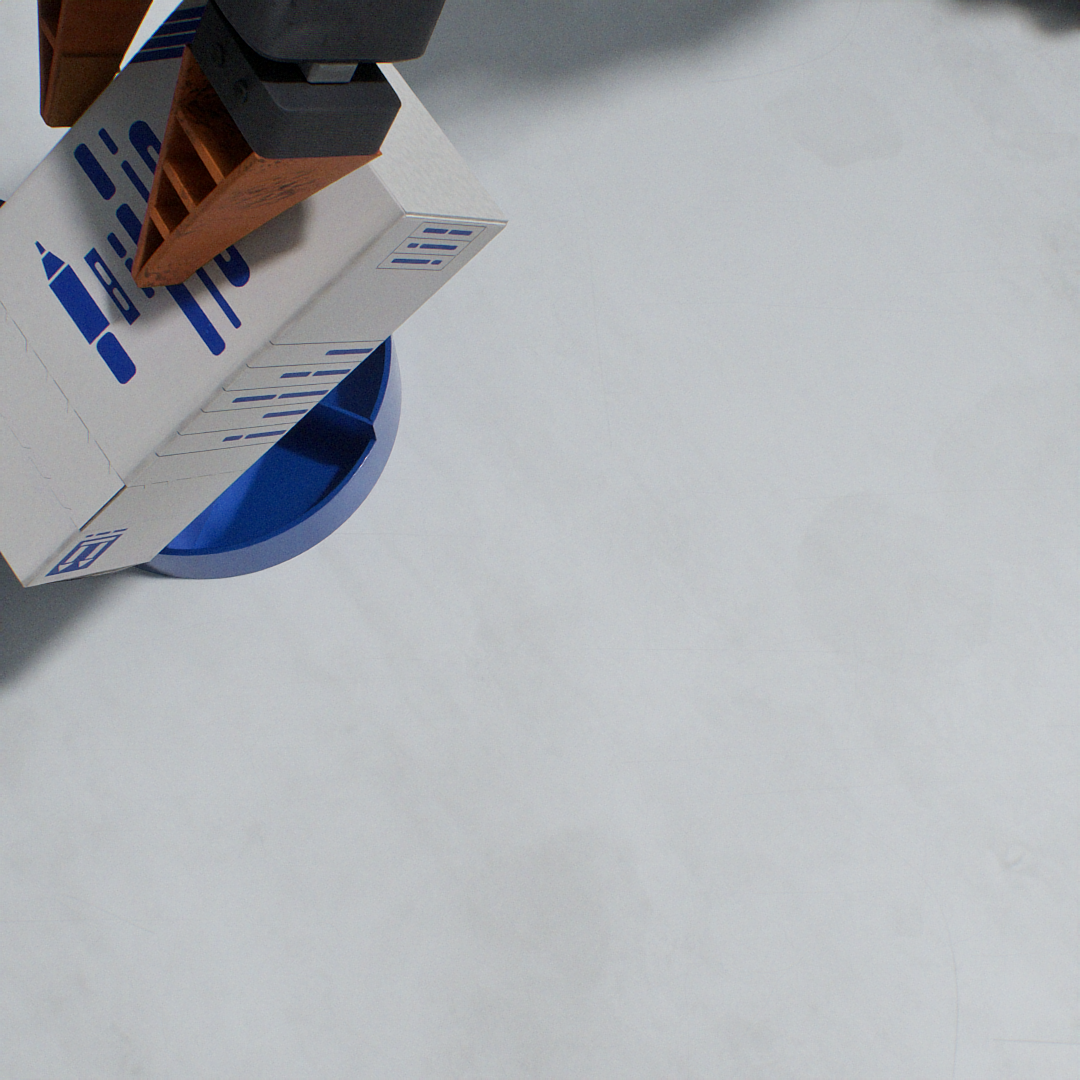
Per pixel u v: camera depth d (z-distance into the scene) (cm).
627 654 63.9
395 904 61.4
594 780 62.6
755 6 71.5
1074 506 65.2
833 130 69.8
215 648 64.2
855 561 64.8
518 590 64.6
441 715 63.3
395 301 42.2
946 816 62.0
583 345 67.4
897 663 63.6
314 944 61.1
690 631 64.1
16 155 70.1
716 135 69.9
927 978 60.5
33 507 43.2
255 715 63.4
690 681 63.6
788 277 68.0
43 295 42.3
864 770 62.5
